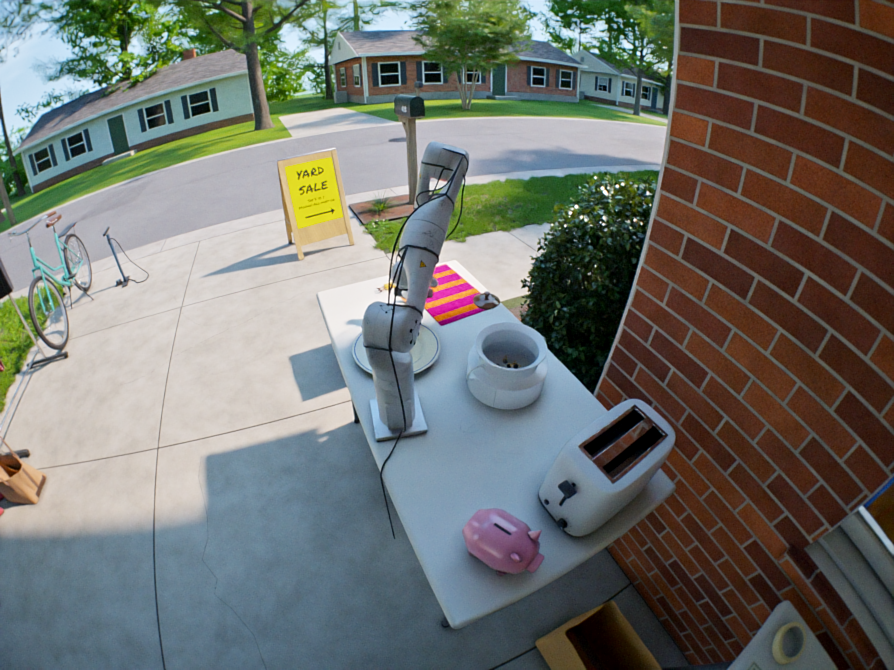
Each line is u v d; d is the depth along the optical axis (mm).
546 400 944
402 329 705
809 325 430
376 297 1387
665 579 834
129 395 1914
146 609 902
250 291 2876
